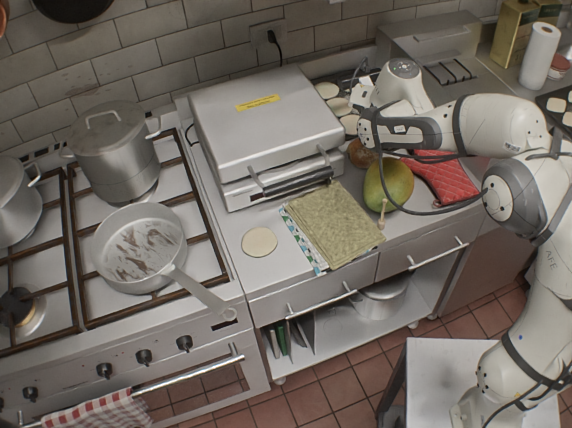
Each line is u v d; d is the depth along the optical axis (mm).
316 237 1141
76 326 1025
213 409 1609
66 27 1126
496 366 701
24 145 1332
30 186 1184
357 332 1777
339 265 1098
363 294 1689
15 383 1003
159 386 1164
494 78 1563
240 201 1191
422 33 1474
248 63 1456
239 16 1317
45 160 1335
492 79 1560
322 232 1149
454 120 751
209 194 1278
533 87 1510
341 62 1552
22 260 1211
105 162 1132
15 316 1065
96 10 1078
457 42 1560
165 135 1438
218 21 1304
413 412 1016
